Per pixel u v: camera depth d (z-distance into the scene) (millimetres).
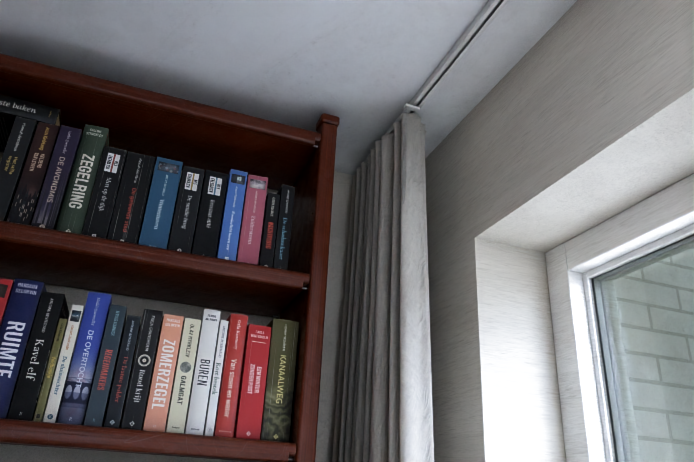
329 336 1360
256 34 1099
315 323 1071
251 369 1035
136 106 1156
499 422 1025
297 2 1023
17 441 848
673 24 777
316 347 1055
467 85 1202
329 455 1257
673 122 791
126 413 940
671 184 938
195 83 1239
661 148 848
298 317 1147
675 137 822
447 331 1192
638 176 921
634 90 822
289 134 1212
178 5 1043
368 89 1229
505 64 1140
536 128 1030
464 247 1192
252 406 1012
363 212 1353
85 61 1193
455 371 1133
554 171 959
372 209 1281
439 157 1385
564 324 1110
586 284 1125
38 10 1071
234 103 1296
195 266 1036
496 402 1038
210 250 1094
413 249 1092
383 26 1065
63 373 929
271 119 1344
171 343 1006
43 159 1049
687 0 762
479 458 1005
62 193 1032
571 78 963
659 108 772
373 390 1028
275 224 1156
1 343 920
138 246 1014
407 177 1154
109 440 887
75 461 1091
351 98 1259
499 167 1122
